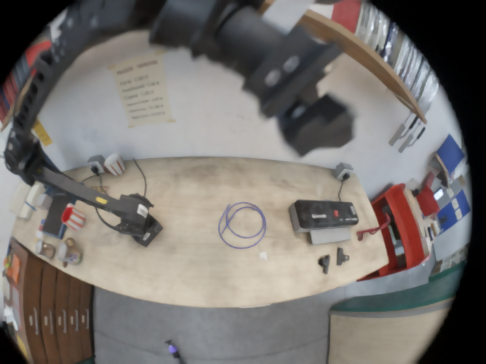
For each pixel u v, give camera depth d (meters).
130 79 0.325
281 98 0.062
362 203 0.593
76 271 0.357
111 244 0.438
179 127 0.546
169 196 0.556
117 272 0.390
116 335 0.776
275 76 0.057
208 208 0.536
